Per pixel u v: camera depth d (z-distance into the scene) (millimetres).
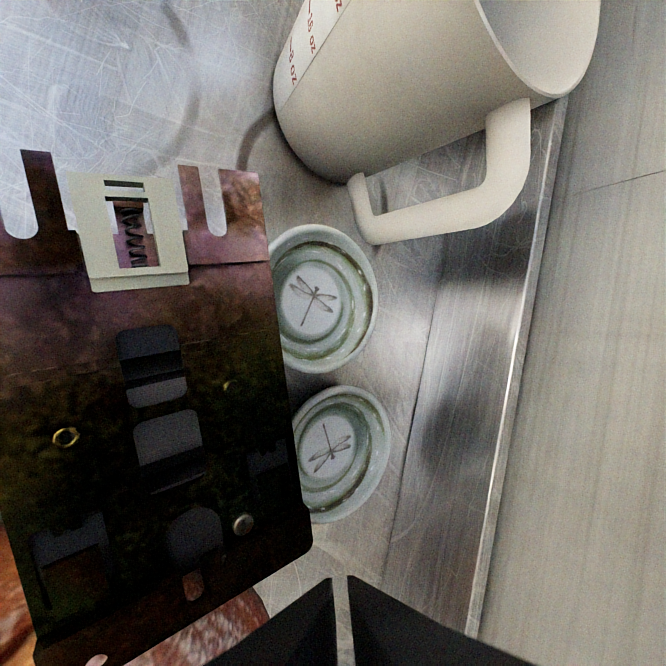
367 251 251
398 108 142
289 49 171
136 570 94
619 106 227
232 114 190
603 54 243
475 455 236
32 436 80
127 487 91
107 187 159
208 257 95
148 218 170
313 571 242
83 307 84
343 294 229
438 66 118
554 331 232
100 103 156
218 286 102
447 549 239
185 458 109
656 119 208
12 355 77
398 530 279
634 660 168
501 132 129
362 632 51
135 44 162
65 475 84
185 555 103
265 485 112
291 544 116
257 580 110
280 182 209
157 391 96
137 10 162
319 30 143
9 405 77
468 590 221
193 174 91
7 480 78
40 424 80
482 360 247
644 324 192
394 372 275
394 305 270
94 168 156
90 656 85
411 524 269
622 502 184
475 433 240
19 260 73
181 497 100
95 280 82
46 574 81
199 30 178
